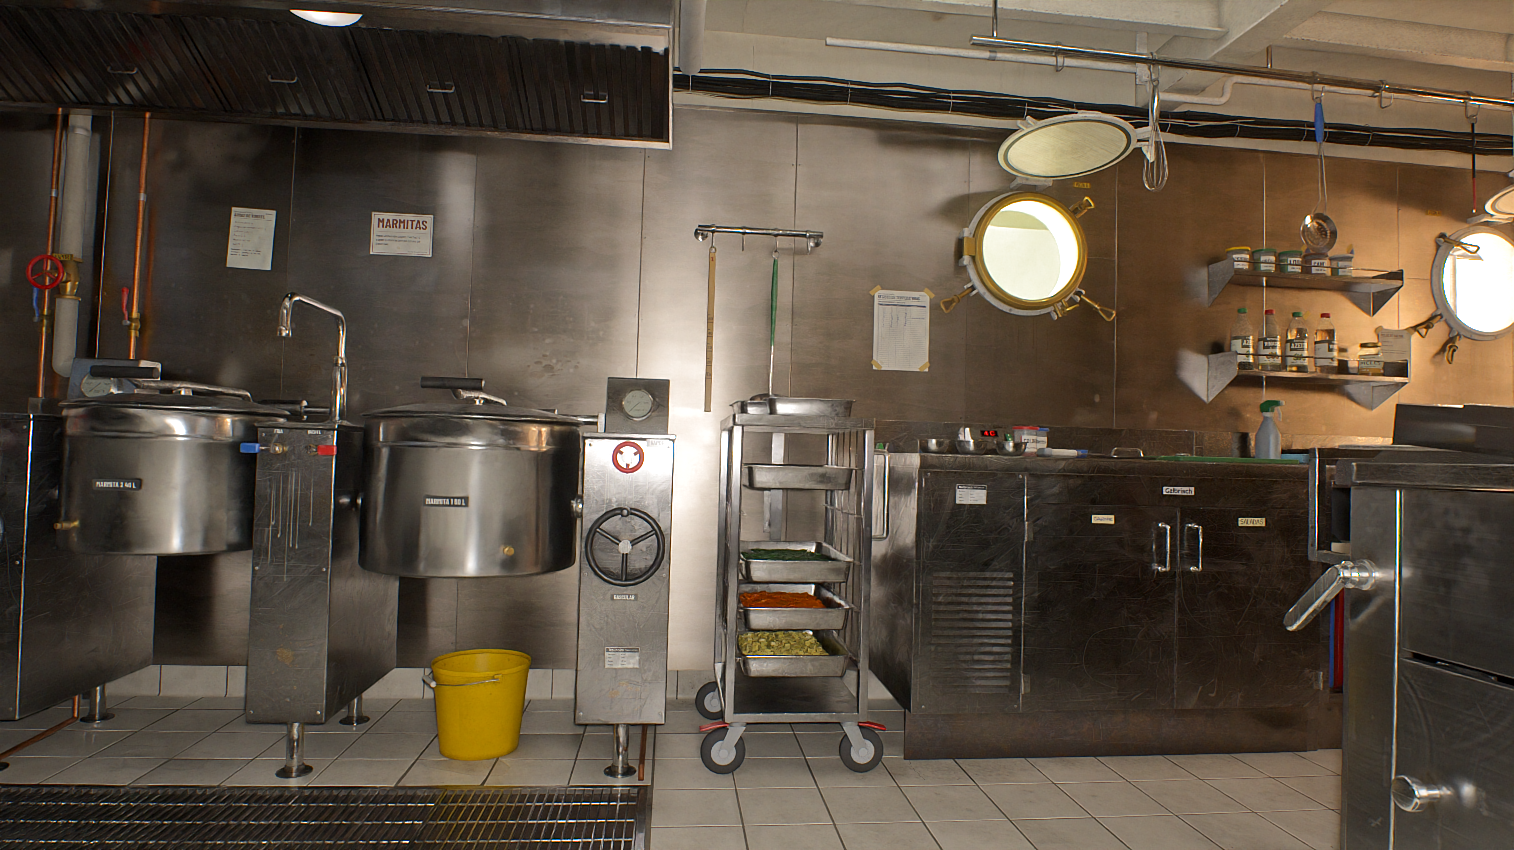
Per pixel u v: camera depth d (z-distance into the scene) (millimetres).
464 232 2947
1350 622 933
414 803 2033
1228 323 3250
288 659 2125
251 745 2361
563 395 2966
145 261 2828
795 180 3082
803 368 3062
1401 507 877
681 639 2981
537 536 2167
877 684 3050
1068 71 3215
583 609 2210
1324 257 3226
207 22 2390
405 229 2919
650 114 2751
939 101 2988
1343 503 2793
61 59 2505
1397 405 920
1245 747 2542
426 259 2930
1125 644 2458
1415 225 3356
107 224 2817
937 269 3128
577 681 2202
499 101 2688
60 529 2000
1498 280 3504
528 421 2220
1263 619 2508
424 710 2741
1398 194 3352
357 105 2706
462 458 2065
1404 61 3094
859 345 3088
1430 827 817
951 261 3135
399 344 2910
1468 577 795
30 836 1783
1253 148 3289
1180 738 2520
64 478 2040
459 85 2643
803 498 3046
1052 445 3132
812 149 3093
